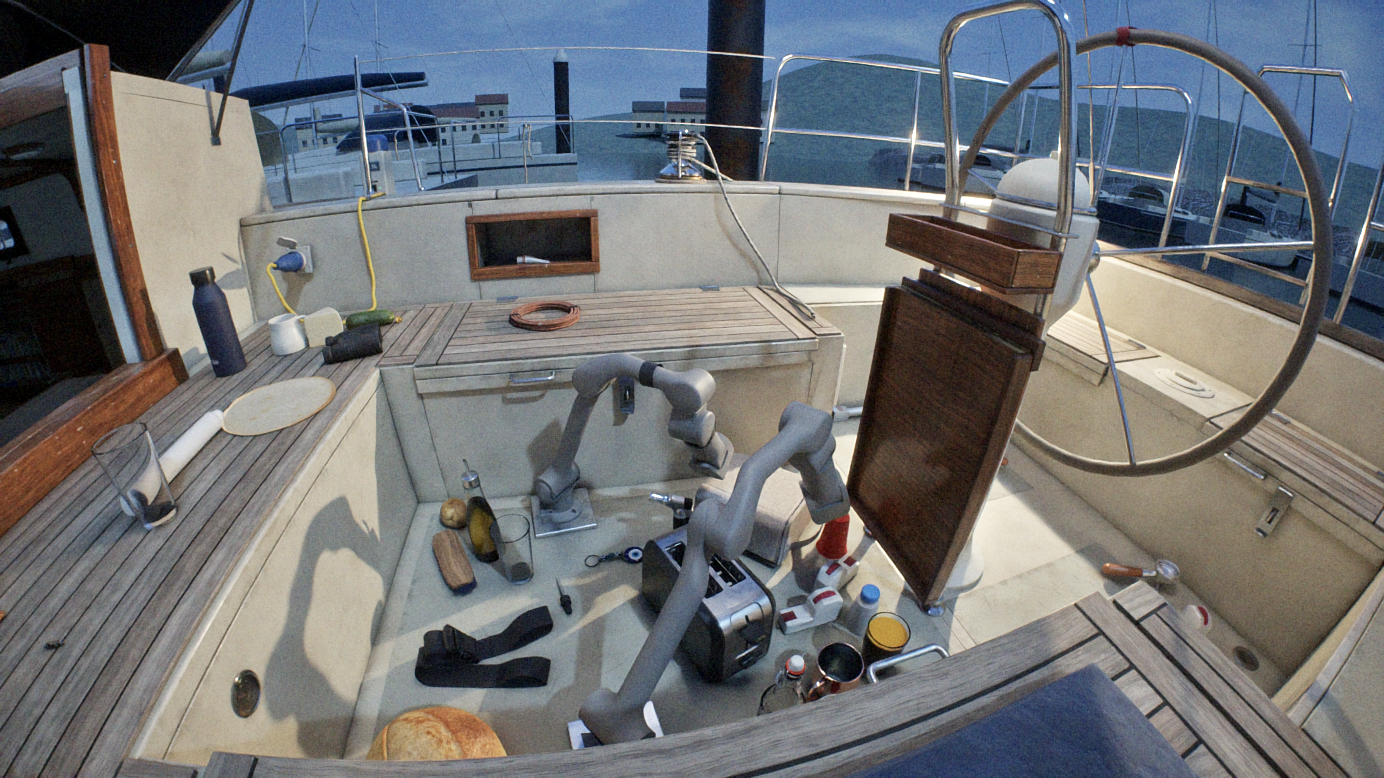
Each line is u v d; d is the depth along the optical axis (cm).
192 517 55.4
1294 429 79.4
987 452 70.0
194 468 65.6
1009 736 31.9
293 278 136.5
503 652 84.9
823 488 86.2
